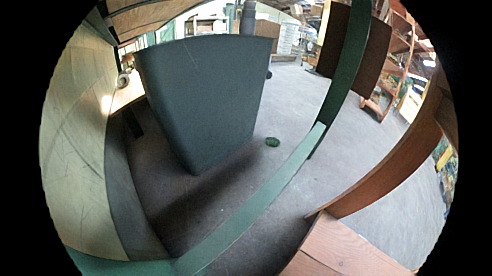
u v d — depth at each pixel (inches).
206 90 10.43
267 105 33.12
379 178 5.55
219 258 11.11
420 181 17.58
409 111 48.22
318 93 45.30
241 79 12.74
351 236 8.69
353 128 31.46
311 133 14.64
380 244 9.74
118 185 10.01
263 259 11.40
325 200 16.83
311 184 18.68
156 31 37.10
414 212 10.75
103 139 10.47
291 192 17.69
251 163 20.63
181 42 5.90
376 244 10.08
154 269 3.33
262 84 16.10
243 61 11.16
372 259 5.85
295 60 101.86
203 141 14.39
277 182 10.10
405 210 12.51
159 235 11.50
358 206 7.75
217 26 104.46
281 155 22.19
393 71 28.67
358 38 6.70
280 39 76.07
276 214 15.44
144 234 8.90
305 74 64.80
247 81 13.63
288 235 13.52
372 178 6.02
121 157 15.47
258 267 10.67
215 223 14.06
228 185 17.79
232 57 9.93
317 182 18.95
